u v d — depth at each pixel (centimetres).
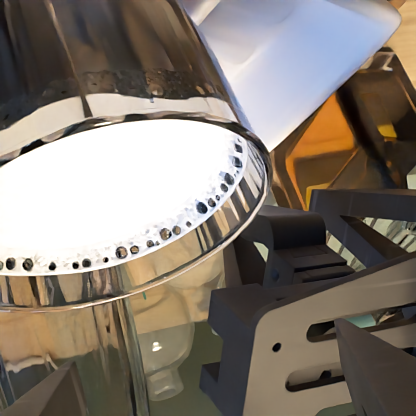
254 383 25.5
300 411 26.8
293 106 38.6
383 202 35.4
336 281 25.6
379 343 16.3
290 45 38.0
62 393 17.3
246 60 38.8
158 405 66.5
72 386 17.9
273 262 29.2
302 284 27.6
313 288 25.4
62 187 23.4
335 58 37.1
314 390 26.7
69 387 17.7
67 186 23.4
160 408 66.5
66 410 17.4
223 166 24.7
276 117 39.1
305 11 37.2
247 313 25.7
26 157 21.9
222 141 24.0
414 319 27.6
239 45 37.6
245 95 39.6
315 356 26.1
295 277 28.2
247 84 39.4
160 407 66.5
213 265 59.5
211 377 27.2
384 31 35.8
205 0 31.1
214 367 27.6
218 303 26.4
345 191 37.1
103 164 23.1
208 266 59.4
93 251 26.2
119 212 25.3
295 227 29.5
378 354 15.9
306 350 25.9
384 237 37.0
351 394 17.5
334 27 36.8
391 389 14.6
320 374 28.7
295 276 28.1
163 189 25.0
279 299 26.7
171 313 63.6
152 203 25.5
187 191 25.5
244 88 39.5
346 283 25.6
